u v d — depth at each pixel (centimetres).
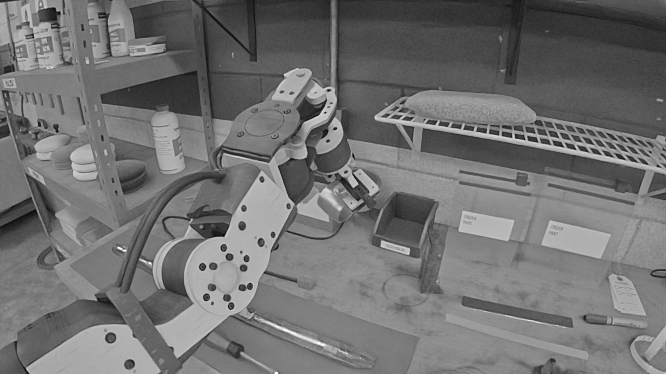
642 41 47.9
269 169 29.0
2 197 190.1
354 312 57.2
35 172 112.3
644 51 48.4
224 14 92.0
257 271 25.9
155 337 19.5
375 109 81.9
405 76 75.3
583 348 44.5
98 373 16.5
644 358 39.5
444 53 69.1
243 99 100.3
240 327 53.5
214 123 110.0
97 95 70.7
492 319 53.4
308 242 76.5
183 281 22.7
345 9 75.6
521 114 51.7
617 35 50.2
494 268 65.7
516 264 66.2
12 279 172.9
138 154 122.3
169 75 88.8
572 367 41.8
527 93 63.6
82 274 62.8
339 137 41.2
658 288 52.9
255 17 87.7
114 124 142.9
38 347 14.5
